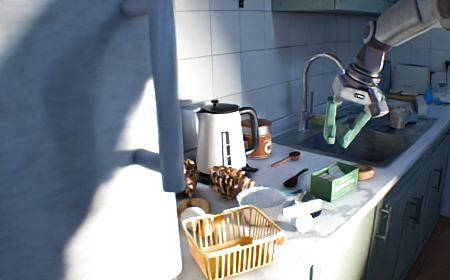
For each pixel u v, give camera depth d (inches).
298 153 52.24
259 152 52.33
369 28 24.41
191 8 47.23
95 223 13.85
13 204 11.32
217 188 40.50
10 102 10.76
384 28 22.61
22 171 11.42
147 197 15.53
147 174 15.33
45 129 11.81
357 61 25.83
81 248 13.54
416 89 91.94
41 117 11.64
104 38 12.82
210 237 31.68
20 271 11.75
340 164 43.75
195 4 47.59
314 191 40.81
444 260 81.62
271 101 63.31
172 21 11.95
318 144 63.87
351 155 67.30
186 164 42.52
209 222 31.47
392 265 60.46
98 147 13.44
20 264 11.73
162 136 12.88
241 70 56.46
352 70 26.03
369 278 49.96
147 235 15.86
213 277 28.20
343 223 35.13
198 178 45.62
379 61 25.29
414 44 97.43
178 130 12.97
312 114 65.26
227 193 40.02
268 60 60.81
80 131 12.80
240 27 54.60
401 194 53.65
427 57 95.75
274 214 35.07
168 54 12.09
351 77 26.29
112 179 14.12
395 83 96.41
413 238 69.63
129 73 13.86
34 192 11.84
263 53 59.57
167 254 16.92
